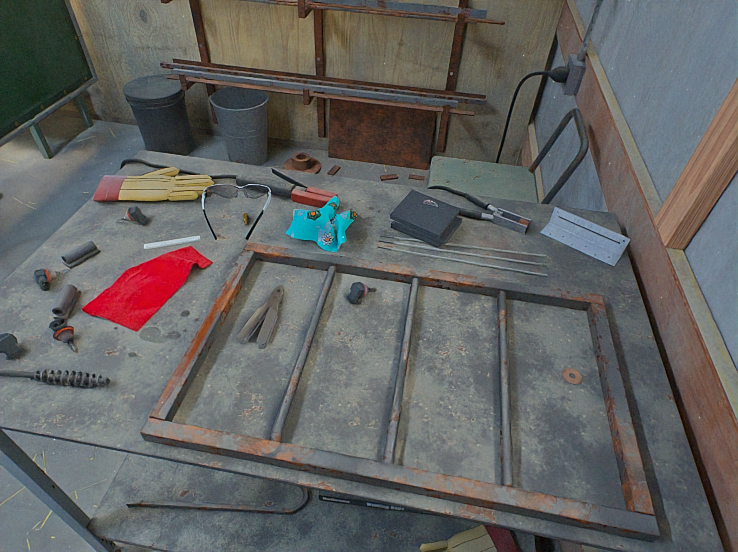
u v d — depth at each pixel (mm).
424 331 861
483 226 1086
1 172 2637
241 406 741
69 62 2613
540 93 2614
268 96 2619
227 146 2699
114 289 889
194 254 978
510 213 1089
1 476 1487
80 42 2679
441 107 2631
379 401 756
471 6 2275
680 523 645
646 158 1186
